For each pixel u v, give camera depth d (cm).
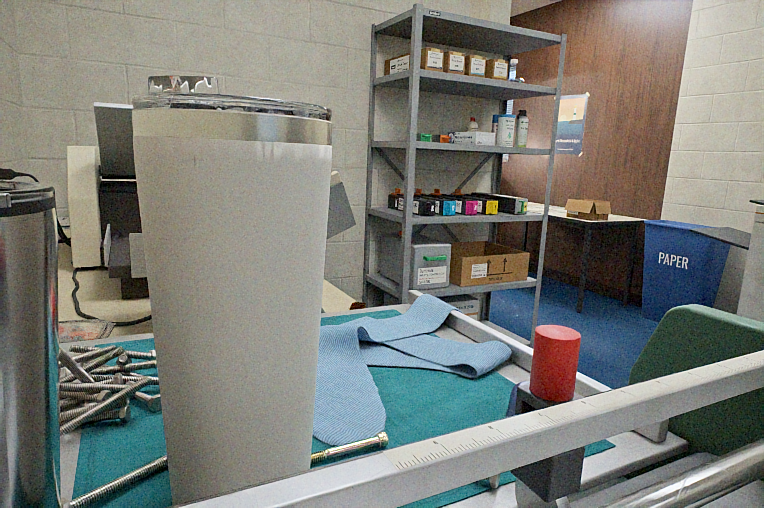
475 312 281.5
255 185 20.0
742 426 33.1
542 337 24.0
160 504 27.2
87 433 33.5
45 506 21.3
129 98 215.3
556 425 19.7
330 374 43.1
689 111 376.3
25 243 18.5
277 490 15.2
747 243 285.3
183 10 218.4
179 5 217.3
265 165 20.0
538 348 24.3
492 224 319.8
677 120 384.8
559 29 482.9
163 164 19.7
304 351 23.6
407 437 34.7
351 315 60.2
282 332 22.2
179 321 21.2
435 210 258.1
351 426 35.2
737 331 33.0
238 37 230.7
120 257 105.6
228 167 19.5
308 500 15.0
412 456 17.1
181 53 221.2
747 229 345.2
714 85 359.5
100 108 110.7
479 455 18.0
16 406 19.1
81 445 32.2
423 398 40.4
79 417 32.8
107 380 38.0
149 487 28.5
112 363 44.3
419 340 51.6
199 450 22.6
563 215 412.1
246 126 19.4
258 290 21.1
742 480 20.9
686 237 353.6
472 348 48.3
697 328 35.4
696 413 35.8
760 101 334.2
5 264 17.8
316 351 25.1
